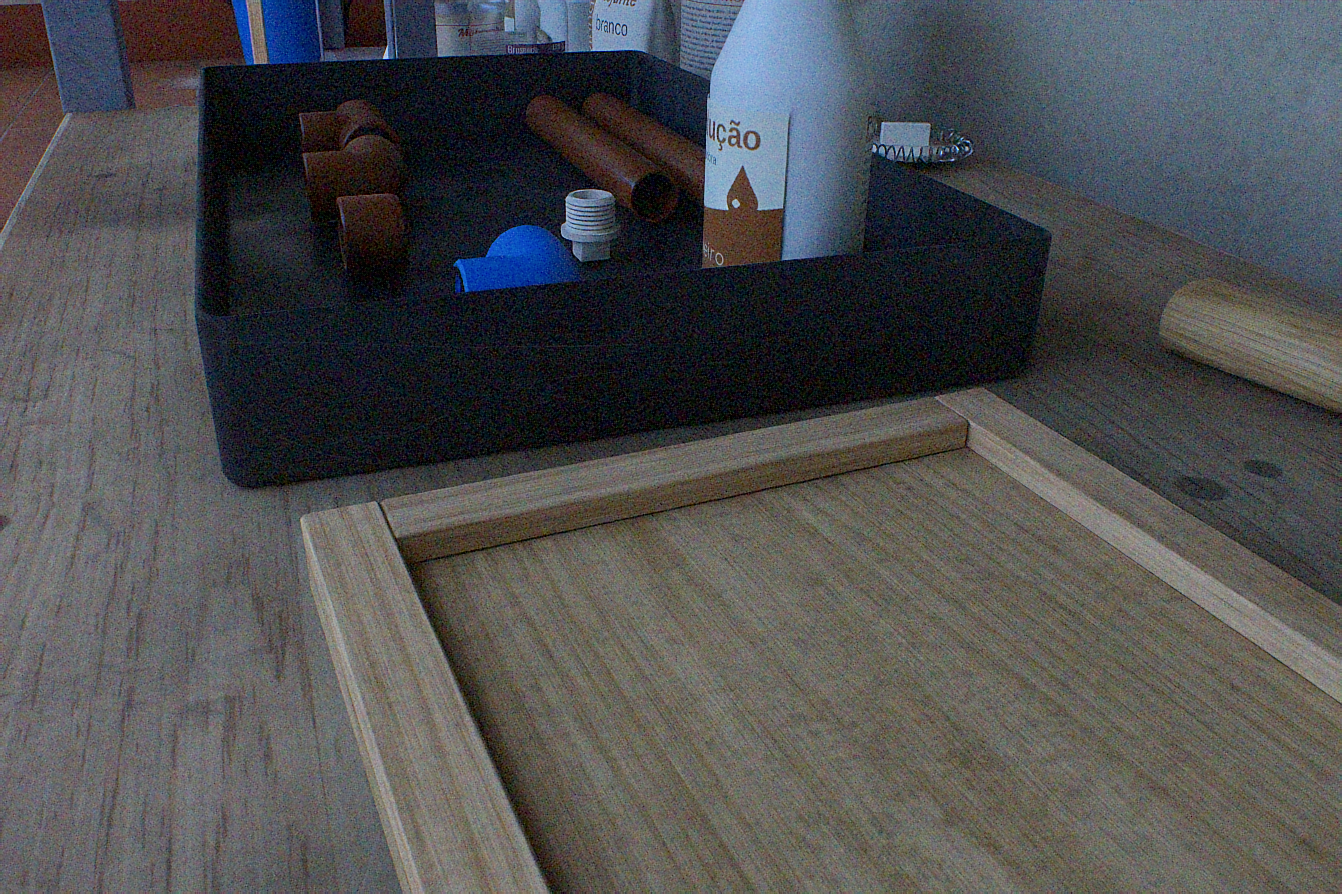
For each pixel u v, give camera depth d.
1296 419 0.360
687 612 0.240
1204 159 0.594
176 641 0.246
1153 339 0.420
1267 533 0.297
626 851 0.181
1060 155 0.701
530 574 0.251
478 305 0.304
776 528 0.271
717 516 0.276
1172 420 0.358
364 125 0.575
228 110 0.641
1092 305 0.452
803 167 0.358
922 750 0.203
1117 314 0.444
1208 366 0.398
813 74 0.347
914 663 0.226
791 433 0.298
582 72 0.703
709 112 0.371
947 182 0.627
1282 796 0.194
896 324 0.355
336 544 0.245
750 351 0.340
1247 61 0.559
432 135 0.687
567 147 0.606
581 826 0.186
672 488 0.274
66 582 0.265
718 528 0.271
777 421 0.351
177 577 0.268
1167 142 0.617
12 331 0.405
